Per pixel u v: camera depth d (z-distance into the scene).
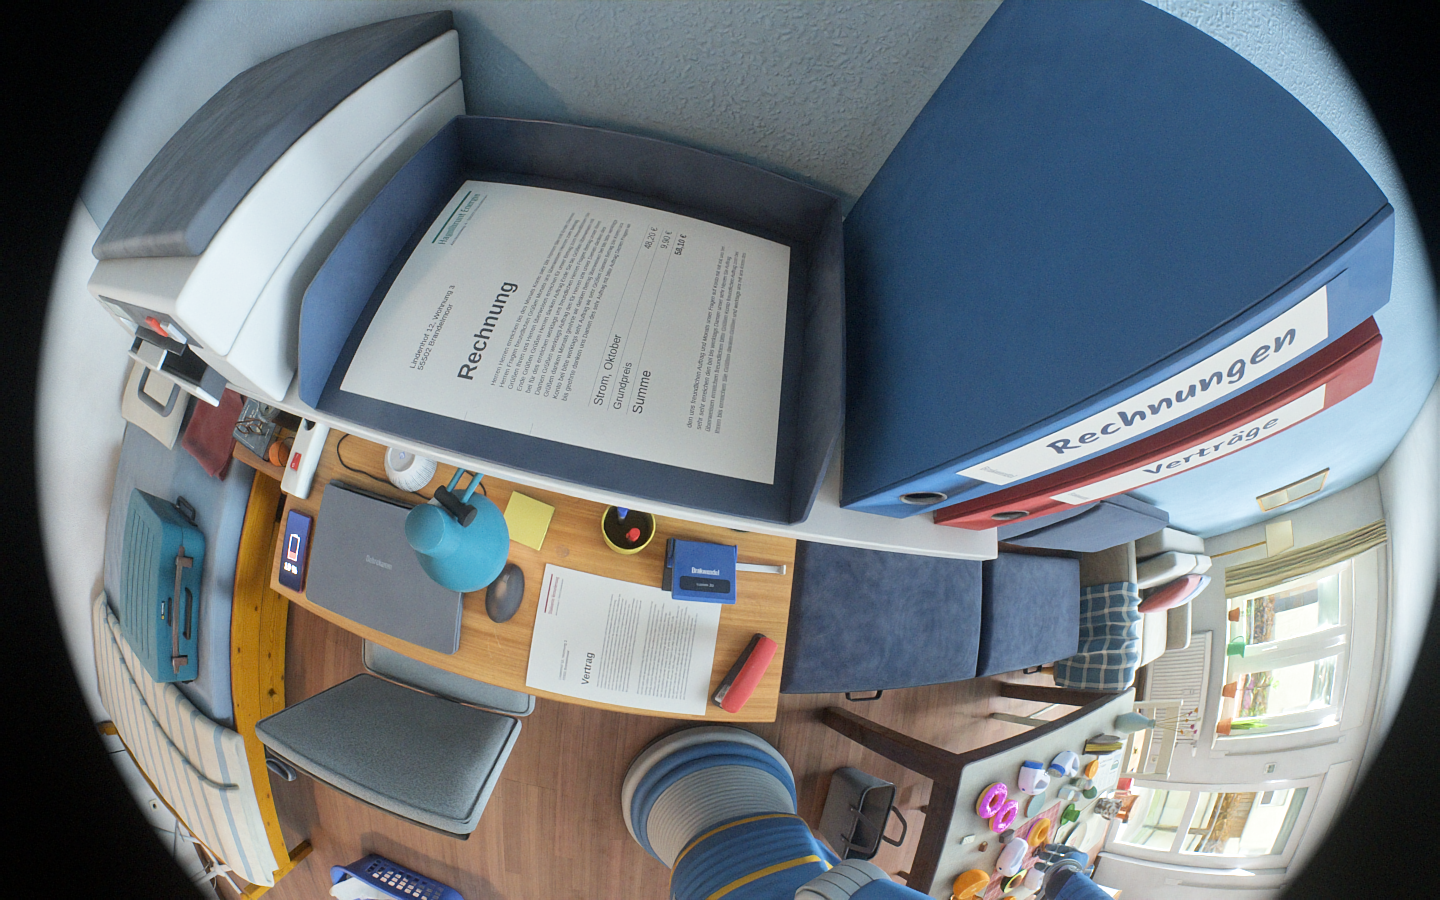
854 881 0.324
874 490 0.231
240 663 0.453
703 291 0.286
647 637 0.605
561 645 0.559
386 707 0.476
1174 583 1.338
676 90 0.269
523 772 0.943
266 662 0.588
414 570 0.495
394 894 0.371
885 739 0.967
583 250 0.268
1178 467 0.135
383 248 0.201
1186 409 0.092
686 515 0.238
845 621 1.030
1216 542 1.693
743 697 0.563
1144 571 1.328
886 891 0.288
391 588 0.470
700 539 0.688
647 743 1.117
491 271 0.240
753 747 1.078
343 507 0.475
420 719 0.499
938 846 0.587
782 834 0.584
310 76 0.086
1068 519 0.988
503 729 0.600
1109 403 0.103
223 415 0.559
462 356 0.217
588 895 0.786
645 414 0.243
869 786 1.038
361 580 0.452
